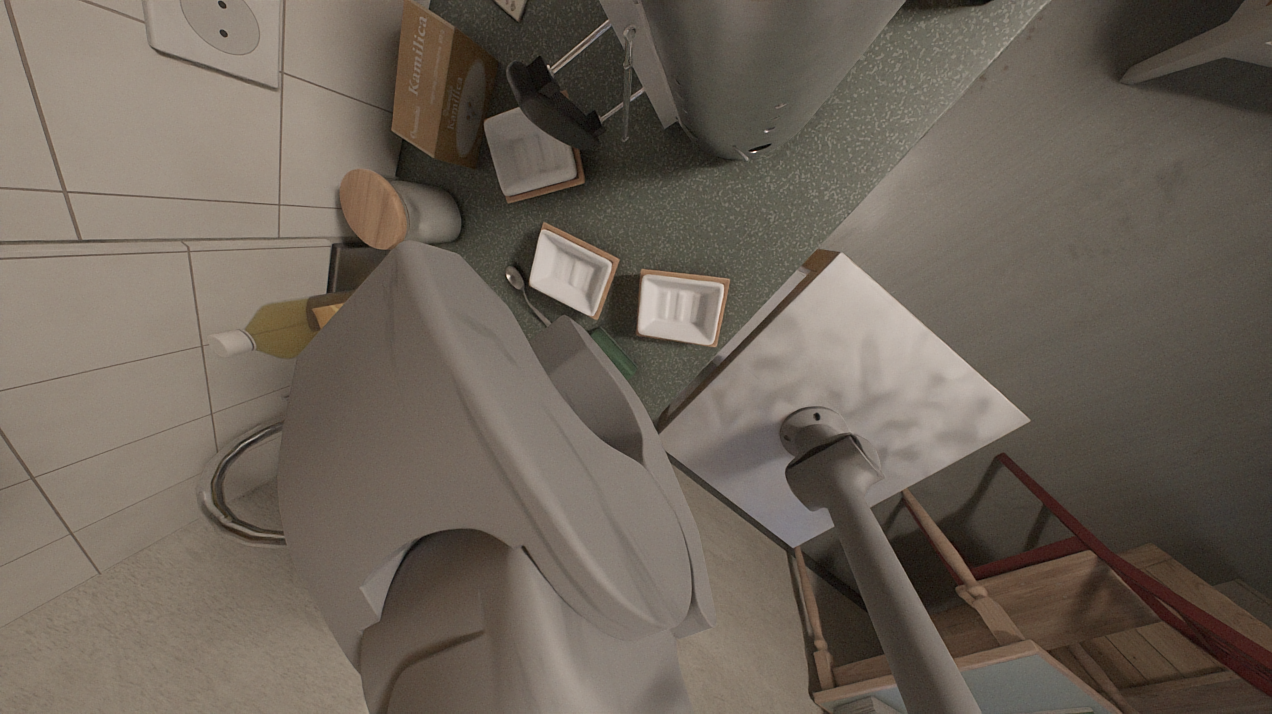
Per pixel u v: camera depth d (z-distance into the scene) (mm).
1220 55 670
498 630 57
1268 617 1181
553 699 53
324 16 323
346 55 357
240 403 519
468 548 69
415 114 379
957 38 303
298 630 579
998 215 1002
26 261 266
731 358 526
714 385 539
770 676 1098
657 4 153
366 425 69
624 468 87
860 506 359
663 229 437
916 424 484
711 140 328
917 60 315
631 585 63
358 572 73
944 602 1689
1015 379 1178
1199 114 821
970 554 1530
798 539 634
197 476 536
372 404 69
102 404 369
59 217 266
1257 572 1249
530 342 150
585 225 460
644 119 390
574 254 459
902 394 471
